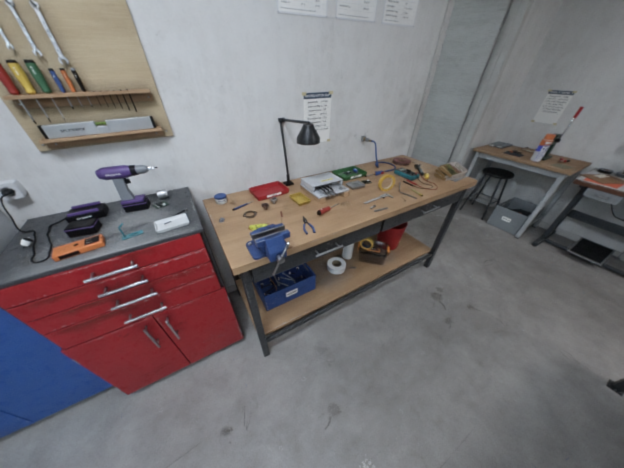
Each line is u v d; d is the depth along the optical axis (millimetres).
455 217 2868
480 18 2071
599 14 1891
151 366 1229
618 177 1987
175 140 1137
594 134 2126
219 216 1201
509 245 2414
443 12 1494
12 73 773
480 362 1454
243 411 1250
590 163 2164
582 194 2092
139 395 1310
